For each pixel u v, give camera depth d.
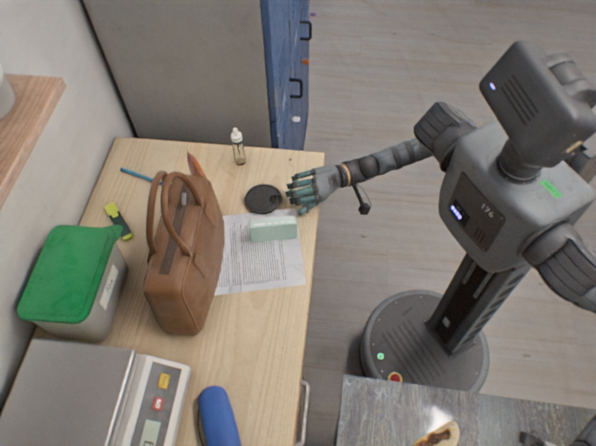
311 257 1.152
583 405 1.832
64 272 0.973
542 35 3.017
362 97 2.724
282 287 1.110
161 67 1.237
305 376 1.896
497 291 1.293
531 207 0.831
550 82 0.689
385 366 1.696
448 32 3.033
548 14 3.133
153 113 1.378
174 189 1.000
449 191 0.999
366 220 2.284
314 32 3.035
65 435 0.839
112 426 0.849
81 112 1.179
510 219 0.860
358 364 1.921
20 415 0.857
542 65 0.708
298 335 1.049
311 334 1.987
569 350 1.947
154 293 0.891
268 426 0.950
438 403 1.154
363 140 2.552
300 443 1.033
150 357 0.945
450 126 0.966
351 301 2.065
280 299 1.095
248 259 1.149
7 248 0.951
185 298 0.913
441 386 1.658
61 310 0.929
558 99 0.673
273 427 0.949
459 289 1.468
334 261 2.168
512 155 0.828
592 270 0.792
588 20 3.099
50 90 0.737
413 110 2.668
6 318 0.966
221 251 1.087
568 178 0.865
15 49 0.923
